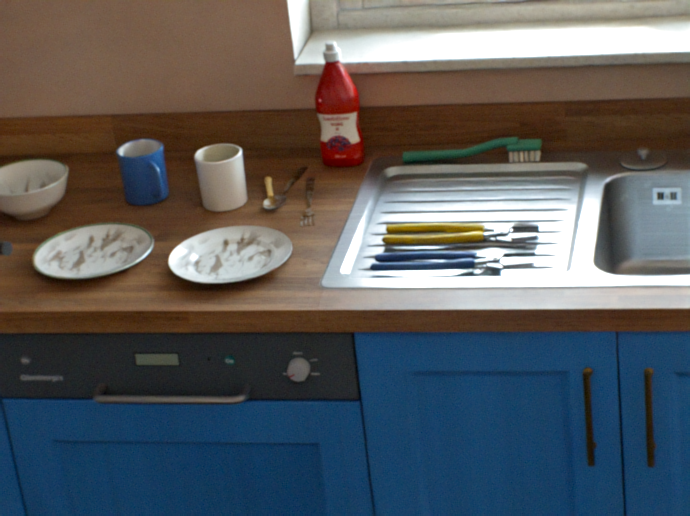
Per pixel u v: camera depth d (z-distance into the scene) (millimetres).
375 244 2893
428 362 2727
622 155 3085
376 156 3203
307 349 2757
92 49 3286
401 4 3315
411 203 3025
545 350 2679
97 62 3296
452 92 3191
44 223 3098
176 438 2879
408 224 2911
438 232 2907
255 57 3232
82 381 2863
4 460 2966
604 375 2680
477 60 3124
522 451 2778
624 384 2680
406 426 2787
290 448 2857
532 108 3155
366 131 3235
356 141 3150
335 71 3100
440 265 2773
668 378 2662
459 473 2819
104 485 2961
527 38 3182
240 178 3050
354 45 3247
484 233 2857
